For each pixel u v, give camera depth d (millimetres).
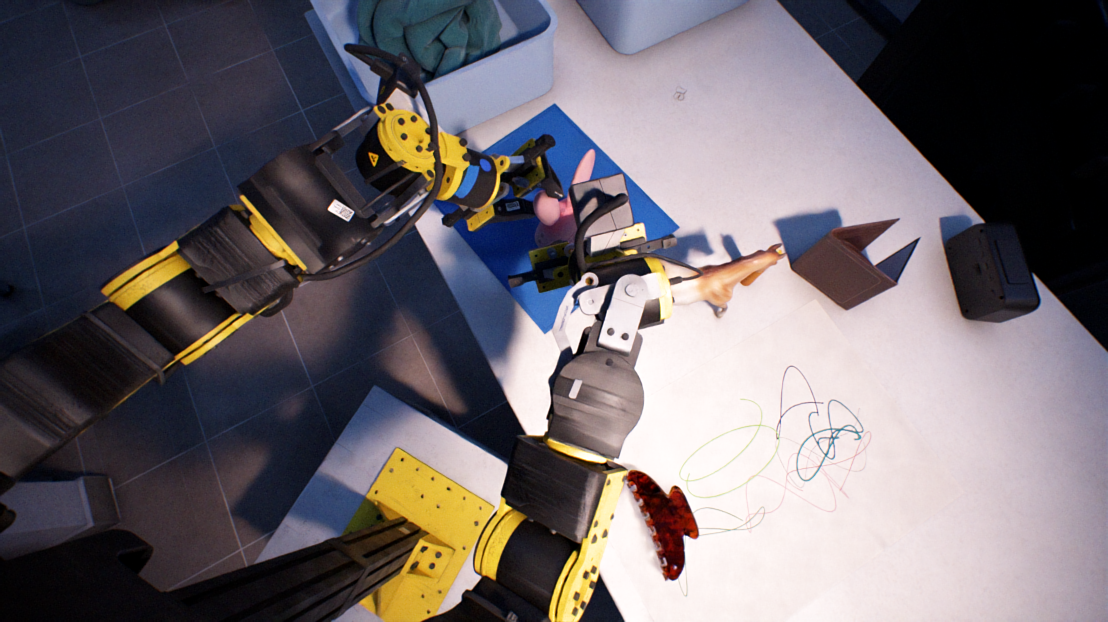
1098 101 708
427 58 757
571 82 813
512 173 497
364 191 1660
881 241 723
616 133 781
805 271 687
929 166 764
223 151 1709
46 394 311
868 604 573
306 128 1741
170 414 1422
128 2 1926
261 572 443
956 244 696
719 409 644
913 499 609
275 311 431
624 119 790
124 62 1831
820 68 825
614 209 334
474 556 367
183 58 1839
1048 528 600
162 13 1909
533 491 354
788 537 595
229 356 1478
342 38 835
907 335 677
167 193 1655
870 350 670
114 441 1398
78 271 1563
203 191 1658
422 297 1540
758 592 576
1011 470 621
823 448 628
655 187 750
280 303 423
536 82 767
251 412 1425
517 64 714
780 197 745
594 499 336
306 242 396
